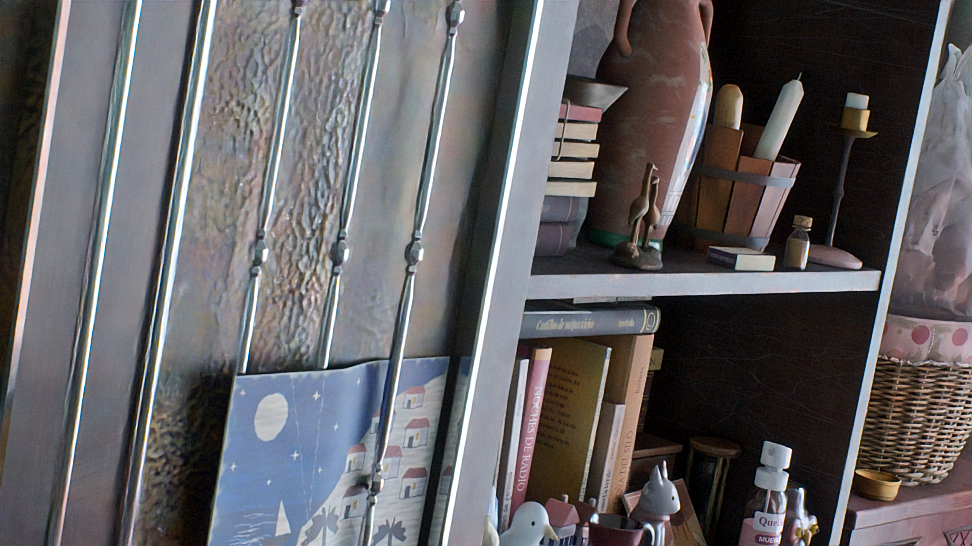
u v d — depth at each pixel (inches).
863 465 93.94
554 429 78.94
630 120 73.81
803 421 85.44
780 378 86.09
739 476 87.33
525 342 75.94
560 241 70.13
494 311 63.15
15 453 50.10
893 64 82.81
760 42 86.54
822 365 84.88
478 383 63.36
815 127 84.98
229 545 56.07
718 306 87.90
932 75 82.40
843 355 84.28
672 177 74.59
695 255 77.74
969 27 105.48
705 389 88.33
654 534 76.51
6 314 48.96
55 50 47.91
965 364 92.99
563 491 78.71
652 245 75.37
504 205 61.86
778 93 86.03
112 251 50.99
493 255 62.00
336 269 57.25
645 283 70.53
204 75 51.57
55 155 48.97
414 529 63.20
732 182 82.09
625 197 74.54
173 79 51.23
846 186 84.14
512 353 64.32
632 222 70.92
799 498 83.43
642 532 74.66
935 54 82.19
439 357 62.23
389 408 60.25
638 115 73.71
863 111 81.43
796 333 85.61
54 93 48.15
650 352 79.87
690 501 84.34
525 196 63.03
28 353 49.71
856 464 93.89
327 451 58.32
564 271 67.60
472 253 62.39
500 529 74.88
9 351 48.94
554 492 78.97
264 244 54.77
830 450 84.68
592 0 80.58
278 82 54.16
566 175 68.24
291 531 57.89
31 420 50.25
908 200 83.24
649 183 74.35
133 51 48.25
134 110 50.50
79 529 52.24
